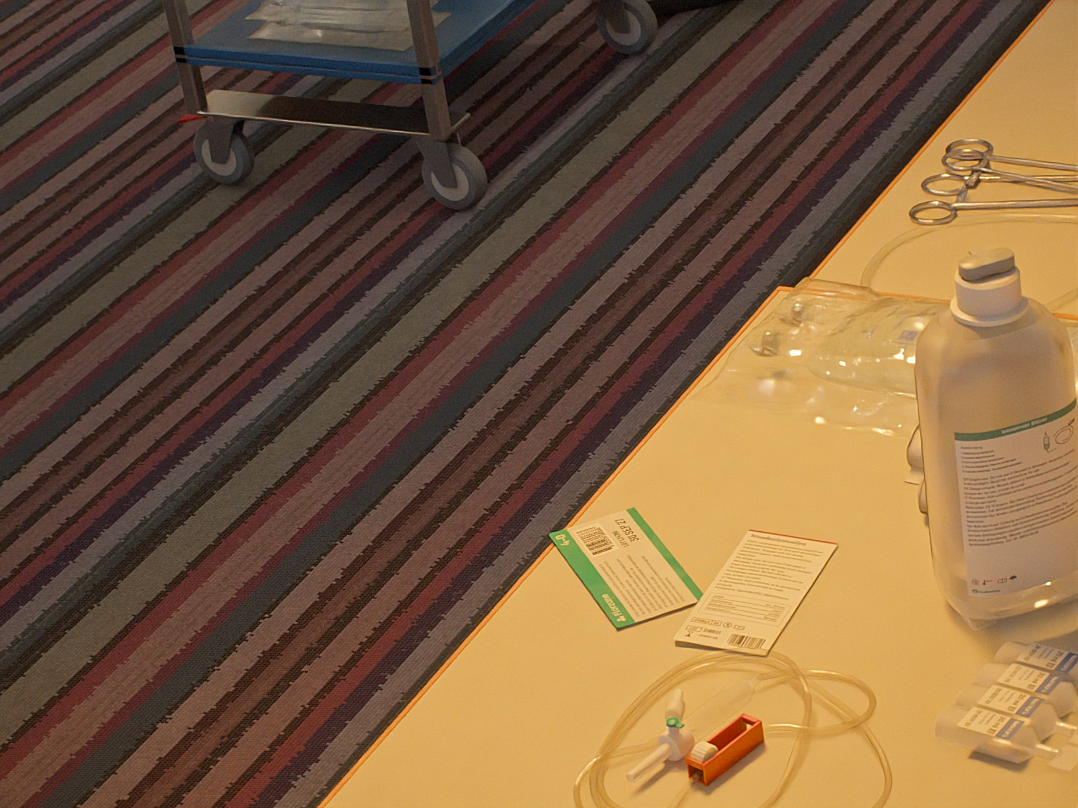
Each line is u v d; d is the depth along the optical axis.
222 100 4.264
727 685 1.771
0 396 3.850
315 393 3.732
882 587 1.839
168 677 3.215
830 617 1.818
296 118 4.167
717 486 1.972
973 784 1.654
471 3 4.218
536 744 1.747
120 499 3.570
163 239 4.199
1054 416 1.715
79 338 3.964
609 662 1.811
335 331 3.873
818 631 1.807
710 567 1.887
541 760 1.733
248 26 4.266
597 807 1.686
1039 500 1.737
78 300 4.066
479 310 3.865
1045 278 2.158
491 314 3.850
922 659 1.766
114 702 3.188
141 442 3.687
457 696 1.803
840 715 1.729
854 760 1.689
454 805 1.707
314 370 3.786
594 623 1.850
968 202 2.270
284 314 3.937
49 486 3.623
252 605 3.318
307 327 3.894
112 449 3.682
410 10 3.960
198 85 4.228
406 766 1.747
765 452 2.001
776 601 1.838
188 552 3.439
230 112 4.221
